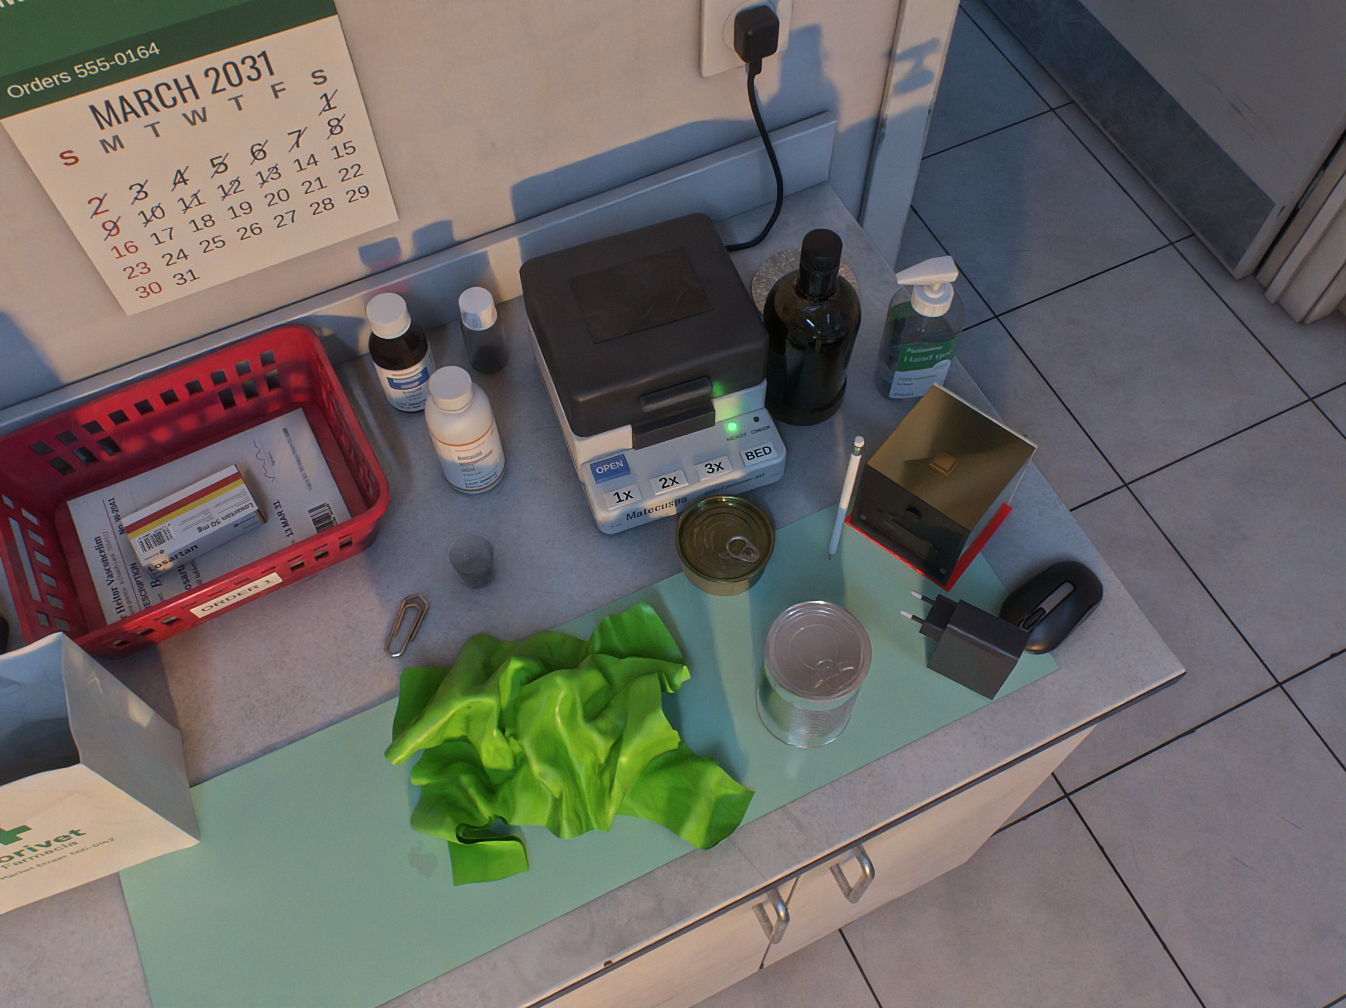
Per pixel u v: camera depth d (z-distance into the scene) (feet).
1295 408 7.038
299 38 2.709
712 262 3.216
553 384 3.273
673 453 3.281
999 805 4.245
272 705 3.088
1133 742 6.069
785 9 3.279
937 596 2.969
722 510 3.221
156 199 2.886
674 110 3.454
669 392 3.092
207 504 3.261
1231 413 7.023
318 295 3.402
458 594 3.238
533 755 2.813
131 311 3.132
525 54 3.052
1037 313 7.381
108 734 2.573
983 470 3.031
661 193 3.631
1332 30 6.135
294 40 2.707
